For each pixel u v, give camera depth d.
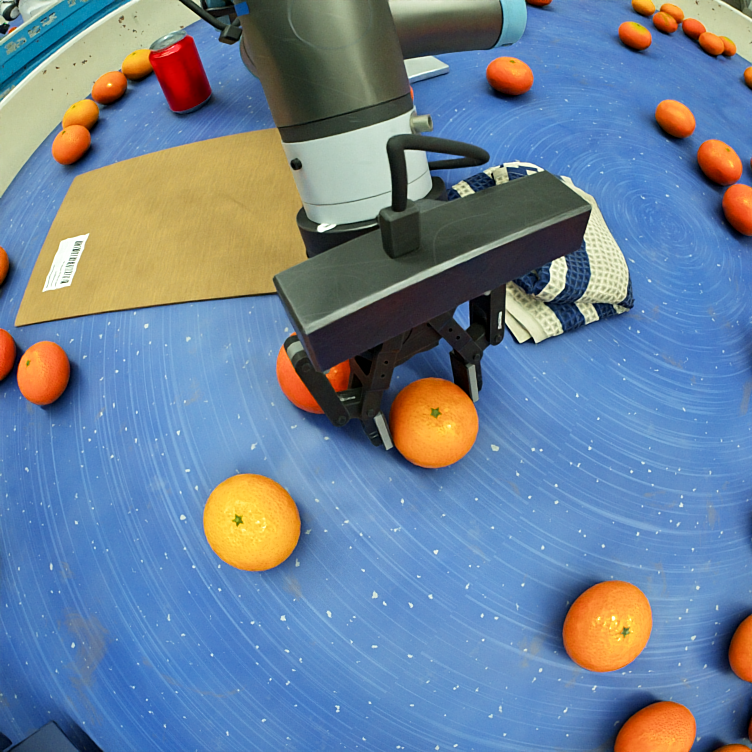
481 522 0.310
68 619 0.282
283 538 0.268
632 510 0.305
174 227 0.417
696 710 0.232
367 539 0.309
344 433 0.337
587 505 0.309
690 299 0.370
